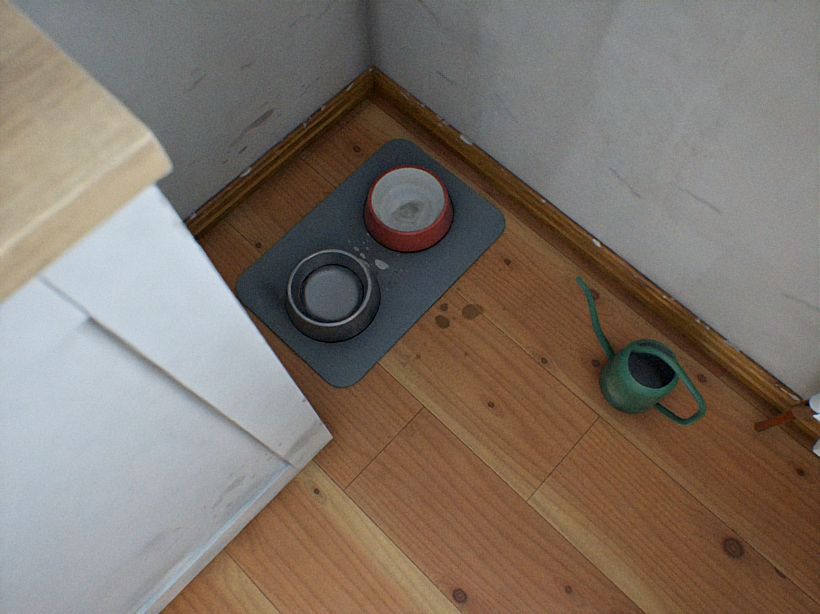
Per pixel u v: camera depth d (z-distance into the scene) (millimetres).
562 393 1139
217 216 1249
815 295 887
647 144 916
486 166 1261
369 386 1147
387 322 1185
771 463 1093
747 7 669
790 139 742
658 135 888
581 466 1094
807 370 1013
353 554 1049
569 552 1047
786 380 1071
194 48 951
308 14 1085
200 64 980
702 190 901
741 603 1018
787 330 980
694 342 1163
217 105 1066
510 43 974
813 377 1015
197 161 1121
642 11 765
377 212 1236
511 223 1259
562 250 1237
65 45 796
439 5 1033
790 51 669
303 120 1276
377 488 1085
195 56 962
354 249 1238
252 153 1223
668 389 1027
